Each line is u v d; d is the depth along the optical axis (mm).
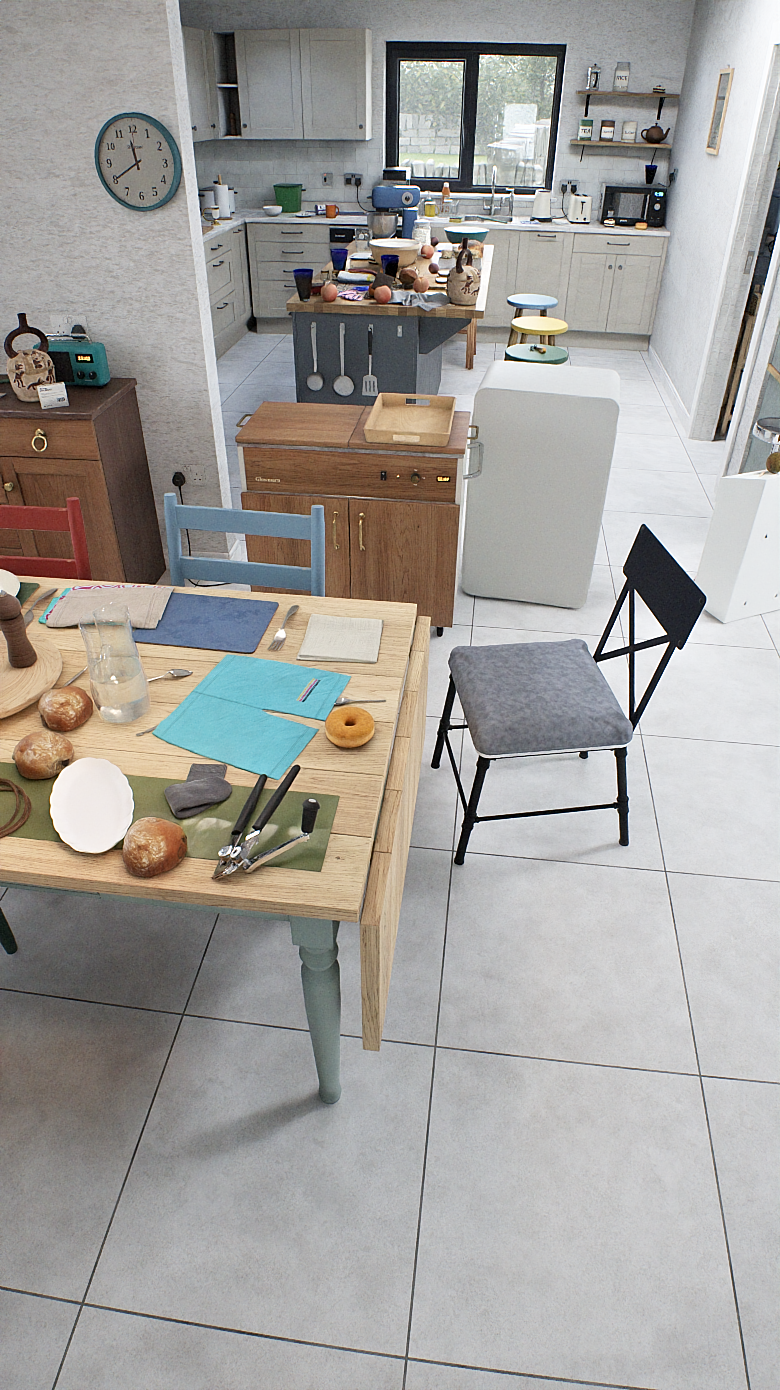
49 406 2794
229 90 6295
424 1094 1752
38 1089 1743
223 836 1331
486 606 3373
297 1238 1522
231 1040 1846
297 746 1509
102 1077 1769
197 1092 1748
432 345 3962
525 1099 1744
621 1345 1385
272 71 5931
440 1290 1455
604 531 3946
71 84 2521
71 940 2054
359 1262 1490
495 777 2555
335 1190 1593
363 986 1341
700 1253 1502
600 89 6005
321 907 1224
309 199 6717
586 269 6271
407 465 2734
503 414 2937
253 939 2067
